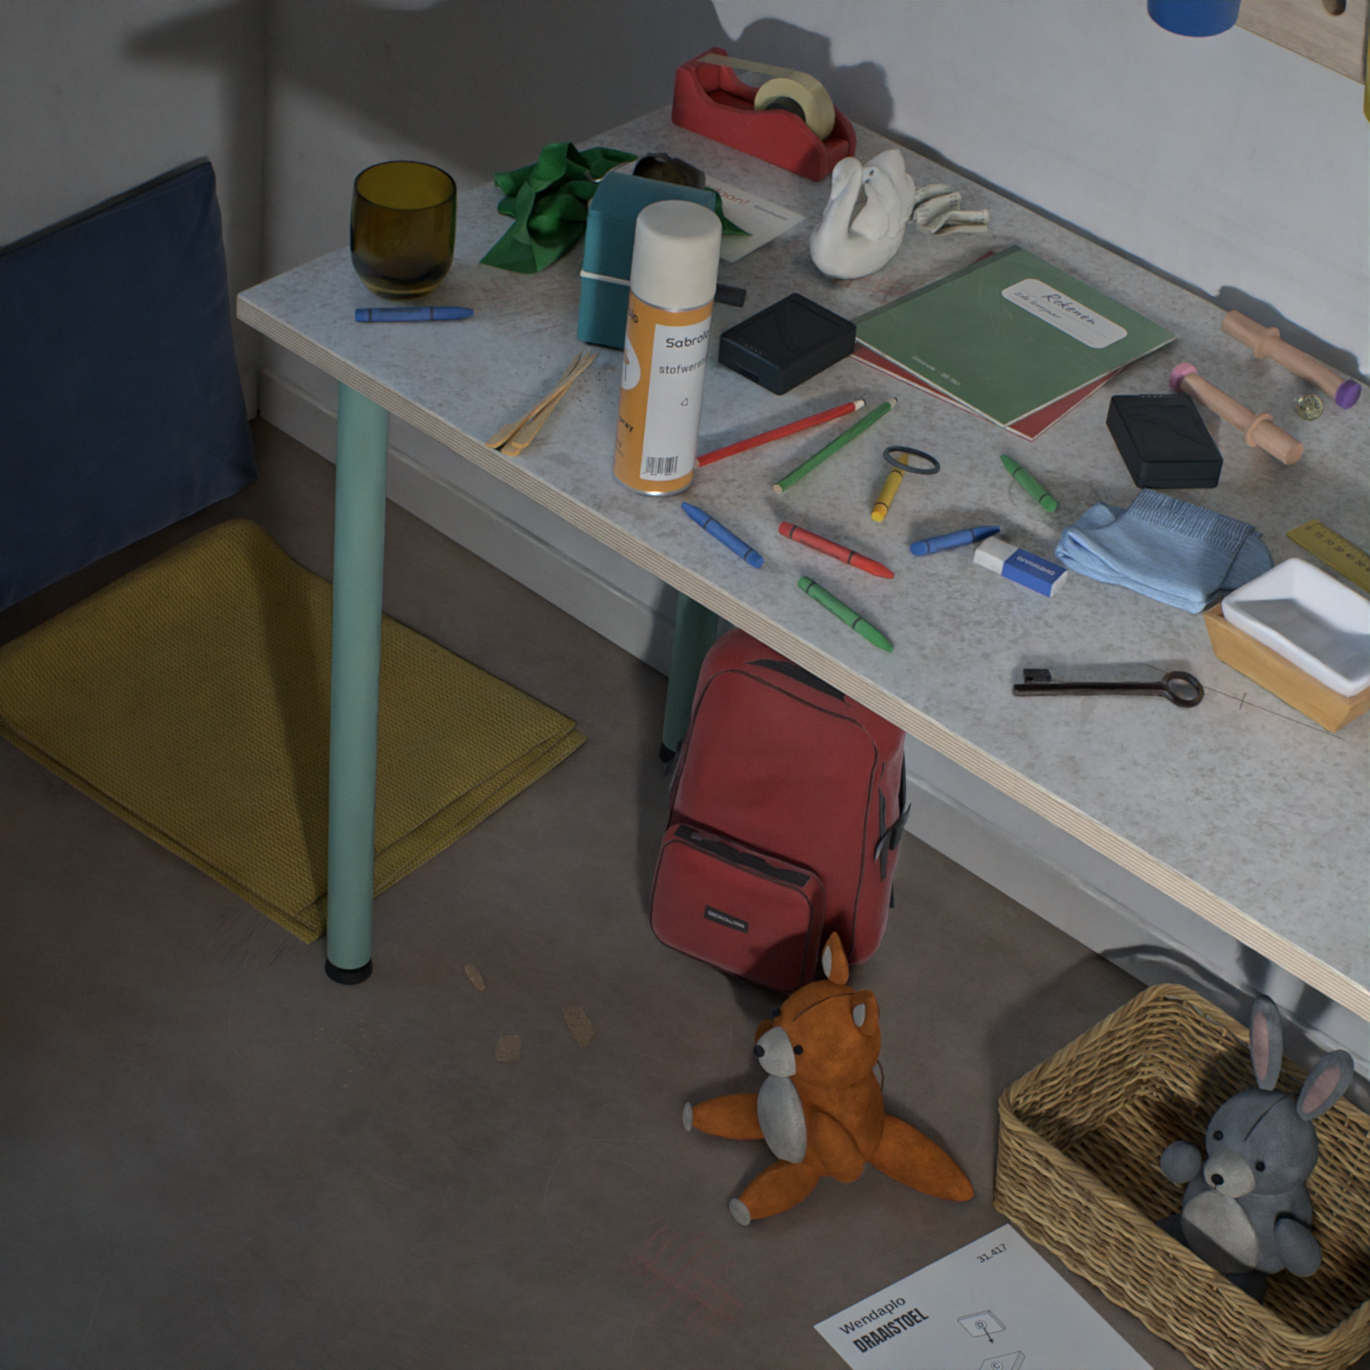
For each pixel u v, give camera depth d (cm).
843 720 253.5
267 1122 250.8
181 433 304.0
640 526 201.9
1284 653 192.6
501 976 267.4
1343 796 188.6
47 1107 249.0
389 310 217.4
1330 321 229.2
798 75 239.8
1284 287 230.6
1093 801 185.4
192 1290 236.1
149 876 271.8
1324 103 220.1
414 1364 233.3
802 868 260.0
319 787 281.1
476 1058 259.4
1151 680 195.4
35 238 289.5
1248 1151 236.2
